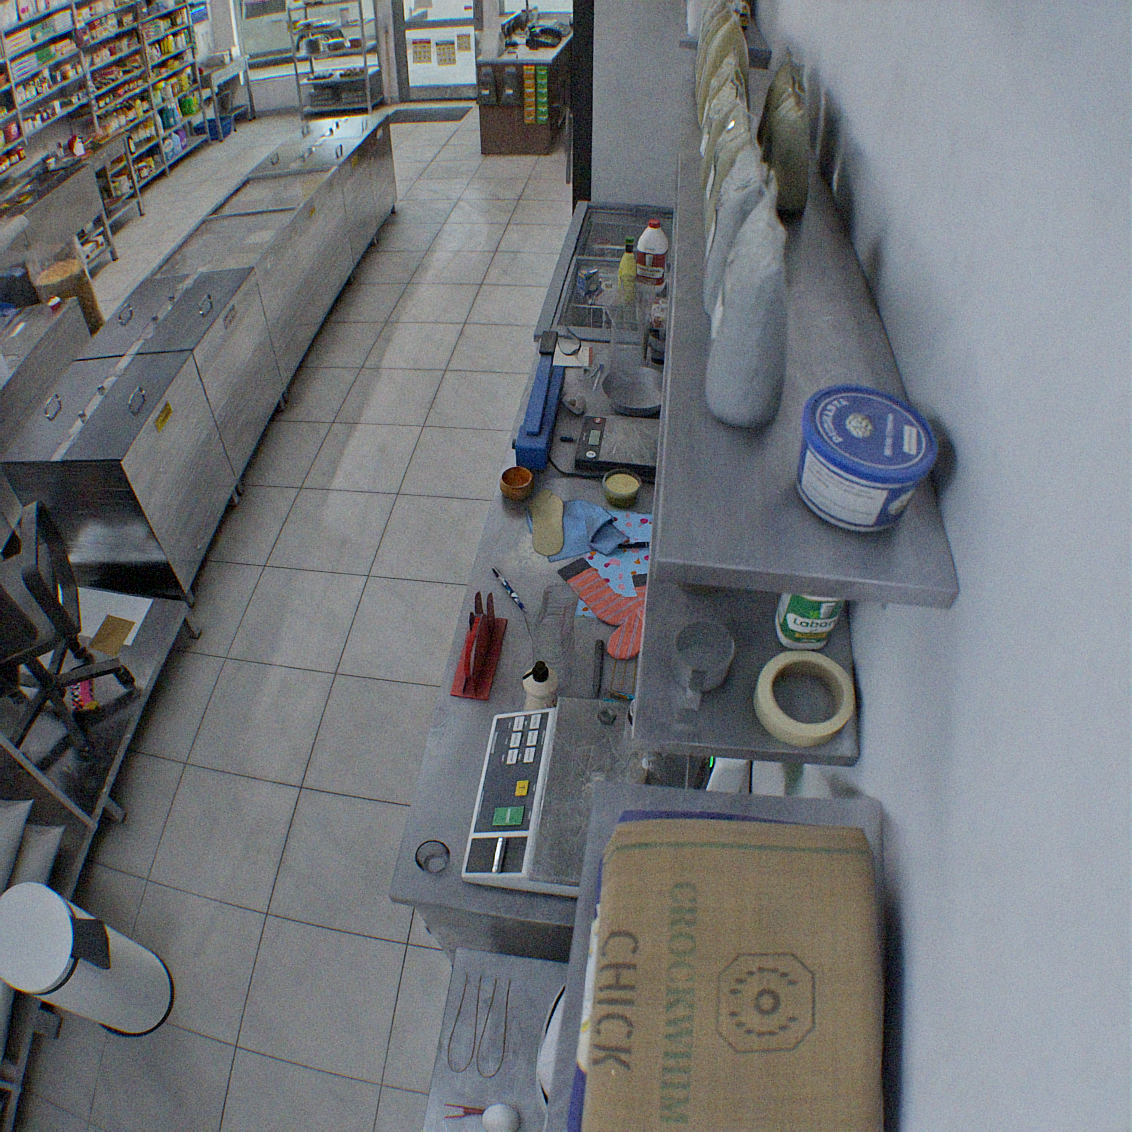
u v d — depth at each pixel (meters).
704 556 0.575
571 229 3.064
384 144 4.648
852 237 0.945
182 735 2.488
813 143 1.203
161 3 5.189
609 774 1.353
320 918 2.100
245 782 2.386
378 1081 1.779
